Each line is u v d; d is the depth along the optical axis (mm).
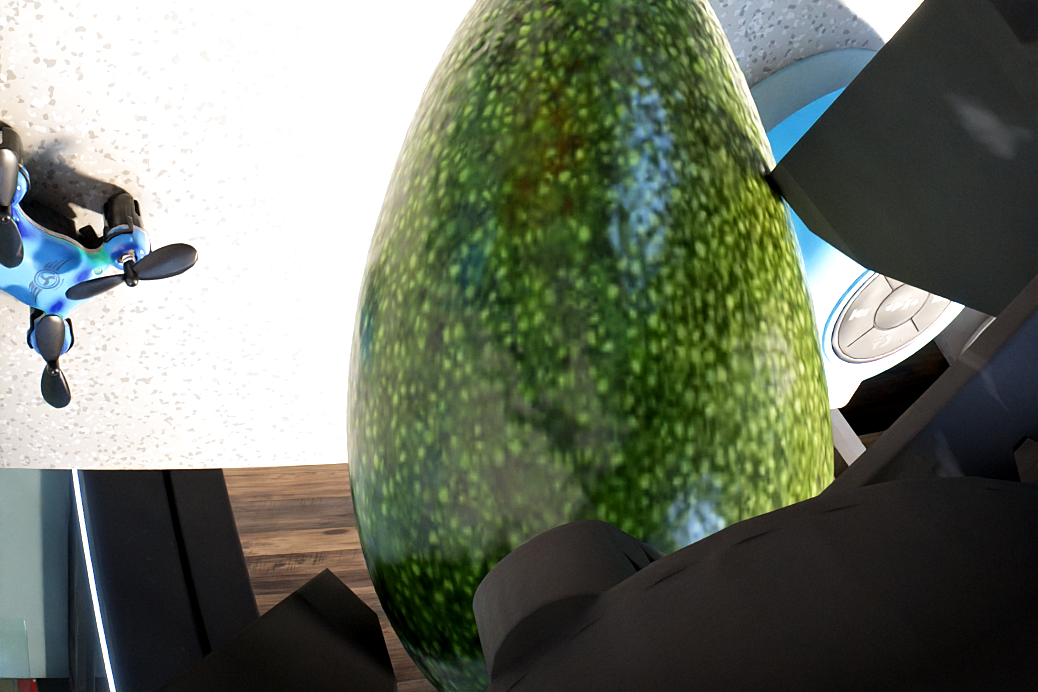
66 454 279
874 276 275
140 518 343
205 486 367
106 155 237
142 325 266
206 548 346
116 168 240
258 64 241
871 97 115
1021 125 96
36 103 224
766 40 294
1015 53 88
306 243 272
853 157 128
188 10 228
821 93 313
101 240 236
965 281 126
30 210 228
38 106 225
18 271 225
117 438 283
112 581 319
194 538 347
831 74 311
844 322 281
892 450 71
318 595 140
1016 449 81
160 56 231
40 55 219
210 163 249
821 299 274
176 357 276
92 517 336
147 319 266
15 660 754
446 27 255
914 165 117
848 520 56
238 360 284
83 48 222
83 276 232
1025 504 57
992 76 94
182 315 269
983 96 98
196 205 254
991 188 107
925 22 97
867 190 131
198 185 251
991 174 105
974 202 112
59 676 784
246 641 118
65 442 277
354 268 282
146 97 234
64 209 240
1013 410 71
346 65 250
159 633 310
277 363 290
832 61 308
